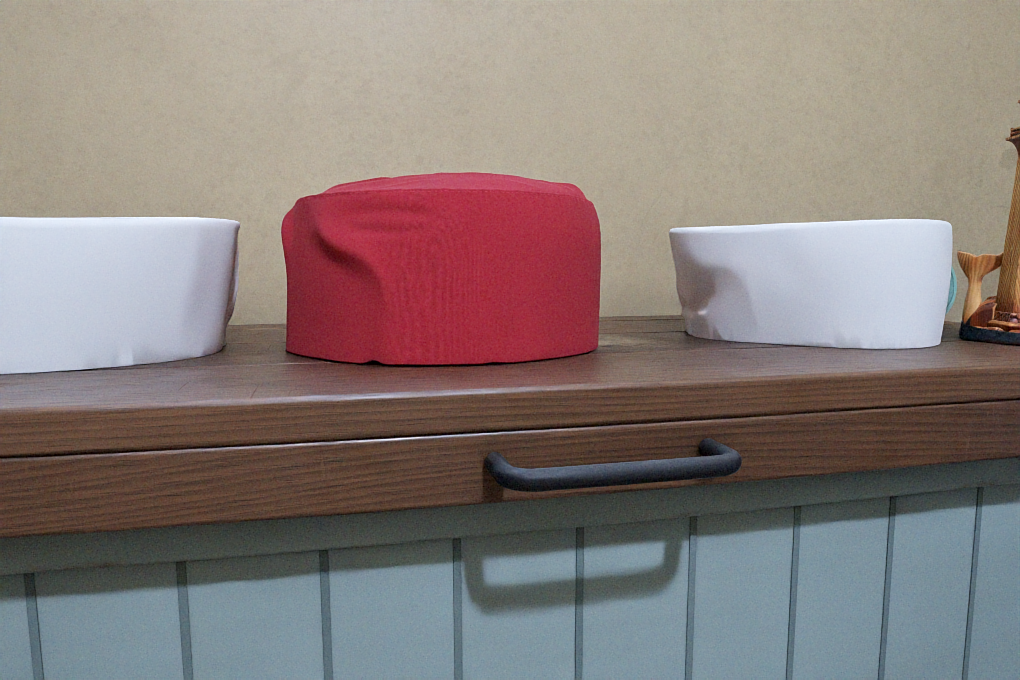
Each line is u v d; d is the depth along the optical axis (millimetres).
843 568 441
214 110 681
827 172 838
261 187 698
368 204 409
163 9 662
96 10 649
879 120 848
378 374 385
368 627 375
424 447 337
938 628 463
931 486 440
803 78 820
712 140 801
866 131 845
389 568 375
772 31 805
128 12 656
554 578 397
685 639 420
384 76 714
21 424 296
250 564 358
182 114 675
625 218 786
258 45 685
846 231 479
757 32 801
